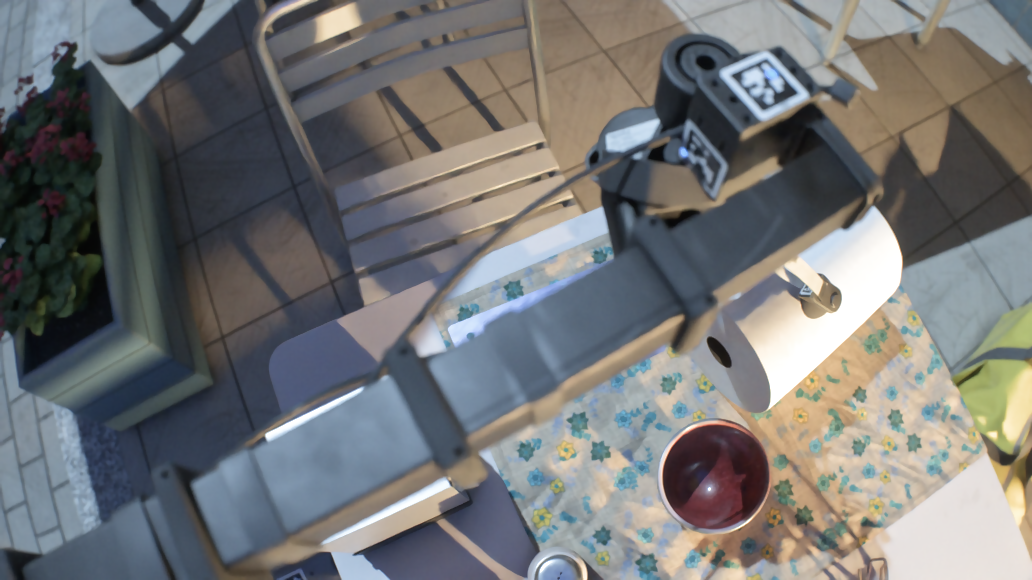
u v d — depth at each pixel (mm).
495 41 1039
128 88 1870
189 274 1587
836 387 665
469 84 1768
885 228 581
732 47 307
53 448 1417
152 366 1239
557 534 625
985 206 1566
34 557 221
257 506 219
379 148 1700
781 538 609
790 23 1832
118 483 1380
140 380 1258
